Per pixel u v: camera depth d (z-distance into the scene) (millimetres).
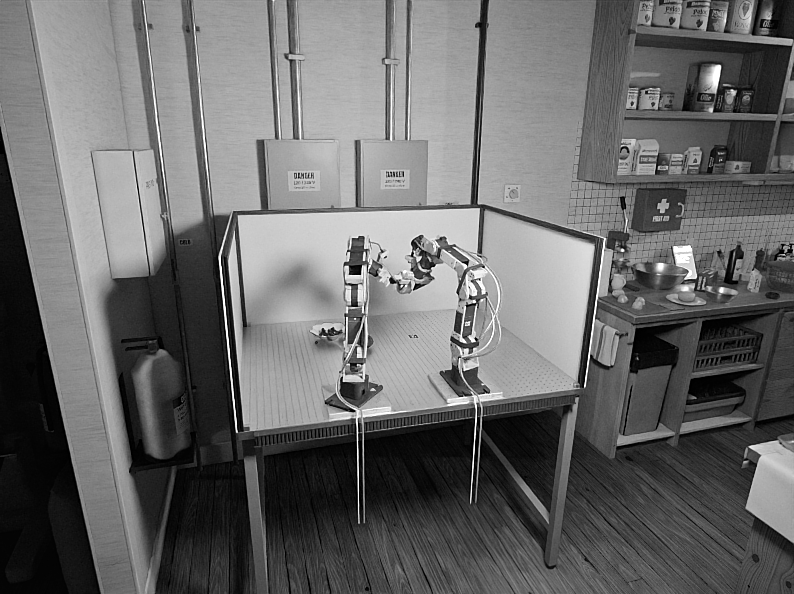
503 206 3016
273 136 2543
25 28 1294
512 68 2787
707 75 2913
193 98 2395
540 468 2935
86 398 1606
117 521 1757
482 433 2887
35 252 1447
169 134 2410
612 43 2715
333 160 2563
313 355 2250
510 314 2523
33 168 1387
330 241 2584
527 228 2304
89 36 1848
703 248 3547
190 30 2261
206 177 2453
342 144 2649
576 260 1962
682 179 2947
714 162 3109
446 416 1809
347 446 3136
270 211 2446
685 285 3327
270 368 2120
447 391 1899
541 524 2506
